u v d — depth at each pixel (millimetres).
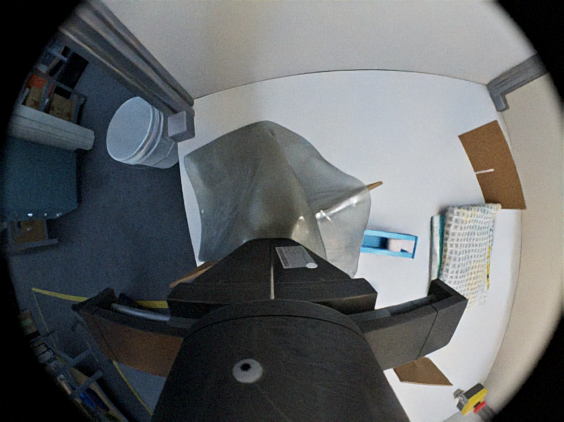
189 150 240
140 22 87
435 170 235
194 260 1032
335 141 237
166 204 1032
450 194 235
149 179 1032
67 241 1055
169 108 202
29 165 509
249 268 95
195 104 239
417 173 235
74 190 965
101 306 51
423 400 238
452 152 234
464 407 200
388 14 125
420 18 120
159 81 149
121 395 1074
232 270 92
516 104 181
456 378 237
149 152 757
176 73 175
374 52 194
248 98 238
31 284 1094
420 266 236
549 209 150
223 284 68
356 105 236
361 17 134
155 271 1038
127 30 85
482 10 67
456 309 54
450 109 233
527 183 206
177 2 85
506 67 147
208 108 239
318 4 119
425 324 53
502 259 233
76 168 996
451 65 198
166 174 1030
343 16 134
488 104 230
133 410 1077
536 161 171
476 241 205
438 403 238
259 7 116
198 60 167
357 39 170
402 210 236
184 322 54
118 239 1041
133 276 1042
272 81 237
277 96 237
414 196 236
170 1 81
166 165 979
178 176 1029
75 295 1061
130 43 96
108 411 788
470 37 121
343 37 167
